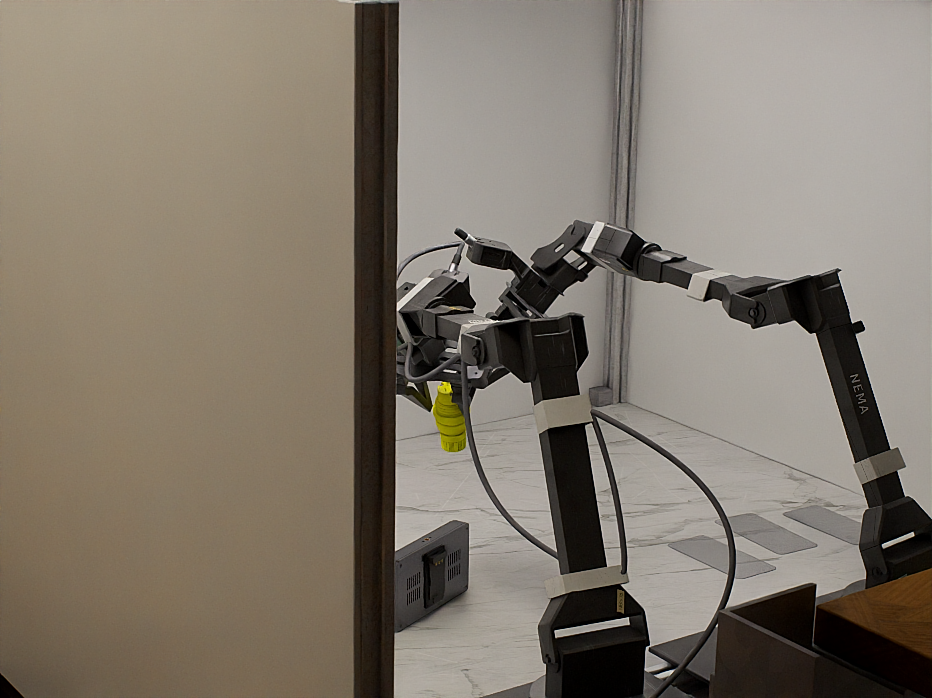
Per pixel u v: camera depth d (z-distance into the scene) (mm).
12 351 1839
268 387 1388
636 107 2907
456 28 2713
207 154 1419
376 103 1245
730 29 2713
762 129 2687
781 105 2648
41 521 1838
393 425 1308
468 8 2717
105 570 1714
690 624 2178
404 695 1984
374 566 1336
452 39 2714
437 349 2097
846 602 507
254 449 1422
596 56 2876
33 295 1769
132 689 1700
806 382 2685
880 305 2542
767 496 2612
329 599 1354
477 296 2851
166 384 1541
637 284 2976
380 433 1308
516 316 2216
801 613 500
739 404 2812
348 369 1284
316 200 1288
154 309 1540
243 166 1372
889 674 486
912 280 2487
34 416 1813
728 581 1653
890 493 1946
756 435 2790
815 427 2682
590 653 1695
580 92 2874
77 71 1606
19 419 1850
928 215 2448
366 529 1315
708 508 2561
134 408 1604
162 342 1536
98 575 1730
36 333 1777
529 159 2847
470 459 2746
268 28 1311
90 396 1684
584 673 1698
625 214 2954
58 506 1792
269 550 1425
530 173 2854
